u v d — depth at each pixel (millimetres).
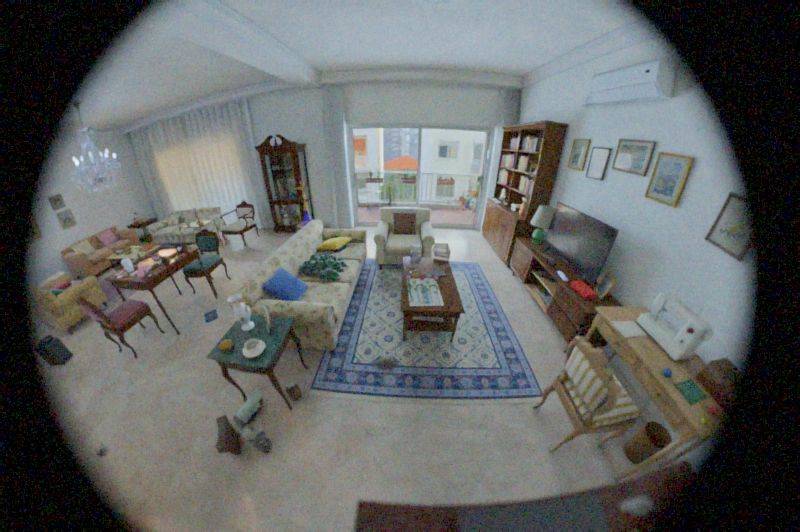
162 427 1253
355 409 1550
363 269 3320
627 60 1250
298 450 1276
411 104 3661
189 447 1179
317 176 4471
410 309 1875
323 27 1787
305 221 3480
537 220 2574
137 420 1247
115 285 1786
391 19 1703
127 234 3740
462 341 2111
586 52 1657
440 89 3483
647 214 1377
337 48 2331
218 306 2545
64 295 1777
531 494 1011
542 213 2511
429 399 1615
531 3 1206
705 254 927
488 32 1814
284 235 4620
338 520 953
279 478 1116
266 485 1072
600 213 1908
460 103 3579
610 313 1313
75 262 2792
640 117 1293
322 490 1084
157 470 999
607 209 1813
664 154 1140
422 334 2202
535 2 1181
